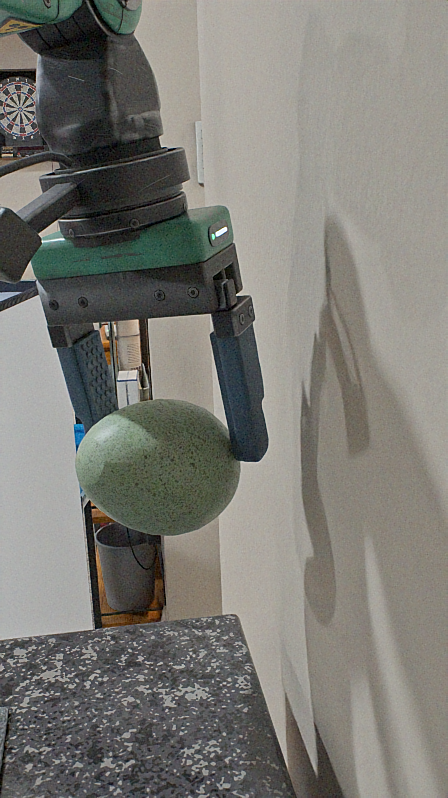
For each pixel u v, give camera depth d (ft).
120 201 0.942
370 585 0.866
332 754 1.103
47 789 1.020
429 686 0.713
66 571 3.975
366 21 0.743
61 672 1.265
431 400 0.658
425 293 0.653
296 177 1.054
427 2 0.606
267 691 1.626
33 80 19.642
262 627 1.626
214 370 2.090
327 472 1.012
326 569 1.056
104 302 1.027
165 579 6.157
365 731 0.930
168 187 0.954
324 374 0.990
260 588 1.614
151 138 0.959
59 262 1.025
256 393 1.060
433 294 0.637
